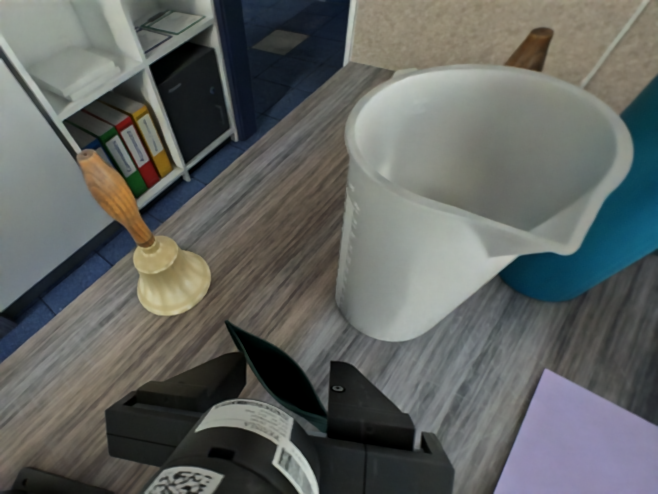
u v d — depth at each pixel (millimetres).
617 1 302
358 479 117
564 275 235
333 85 477
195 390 152
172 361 286
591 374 233
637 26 305
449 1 379
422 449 124
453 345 258
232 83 1414
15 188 1005
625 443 209
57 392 287
